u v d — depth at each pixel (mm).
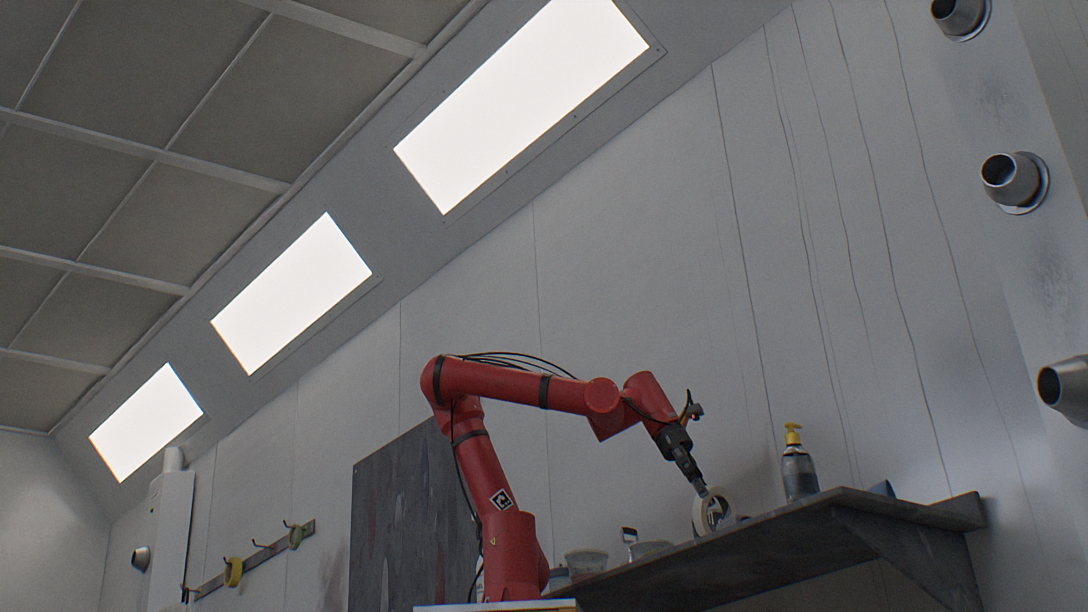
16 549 7069
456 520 4139
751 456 3098
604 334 3750
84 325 6229
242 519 5722
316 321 5381
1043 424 2466
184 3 4170
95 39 4335
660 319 3544
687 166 3635
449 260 4709
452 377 3022
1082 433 2233
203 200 5230
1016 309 2410
